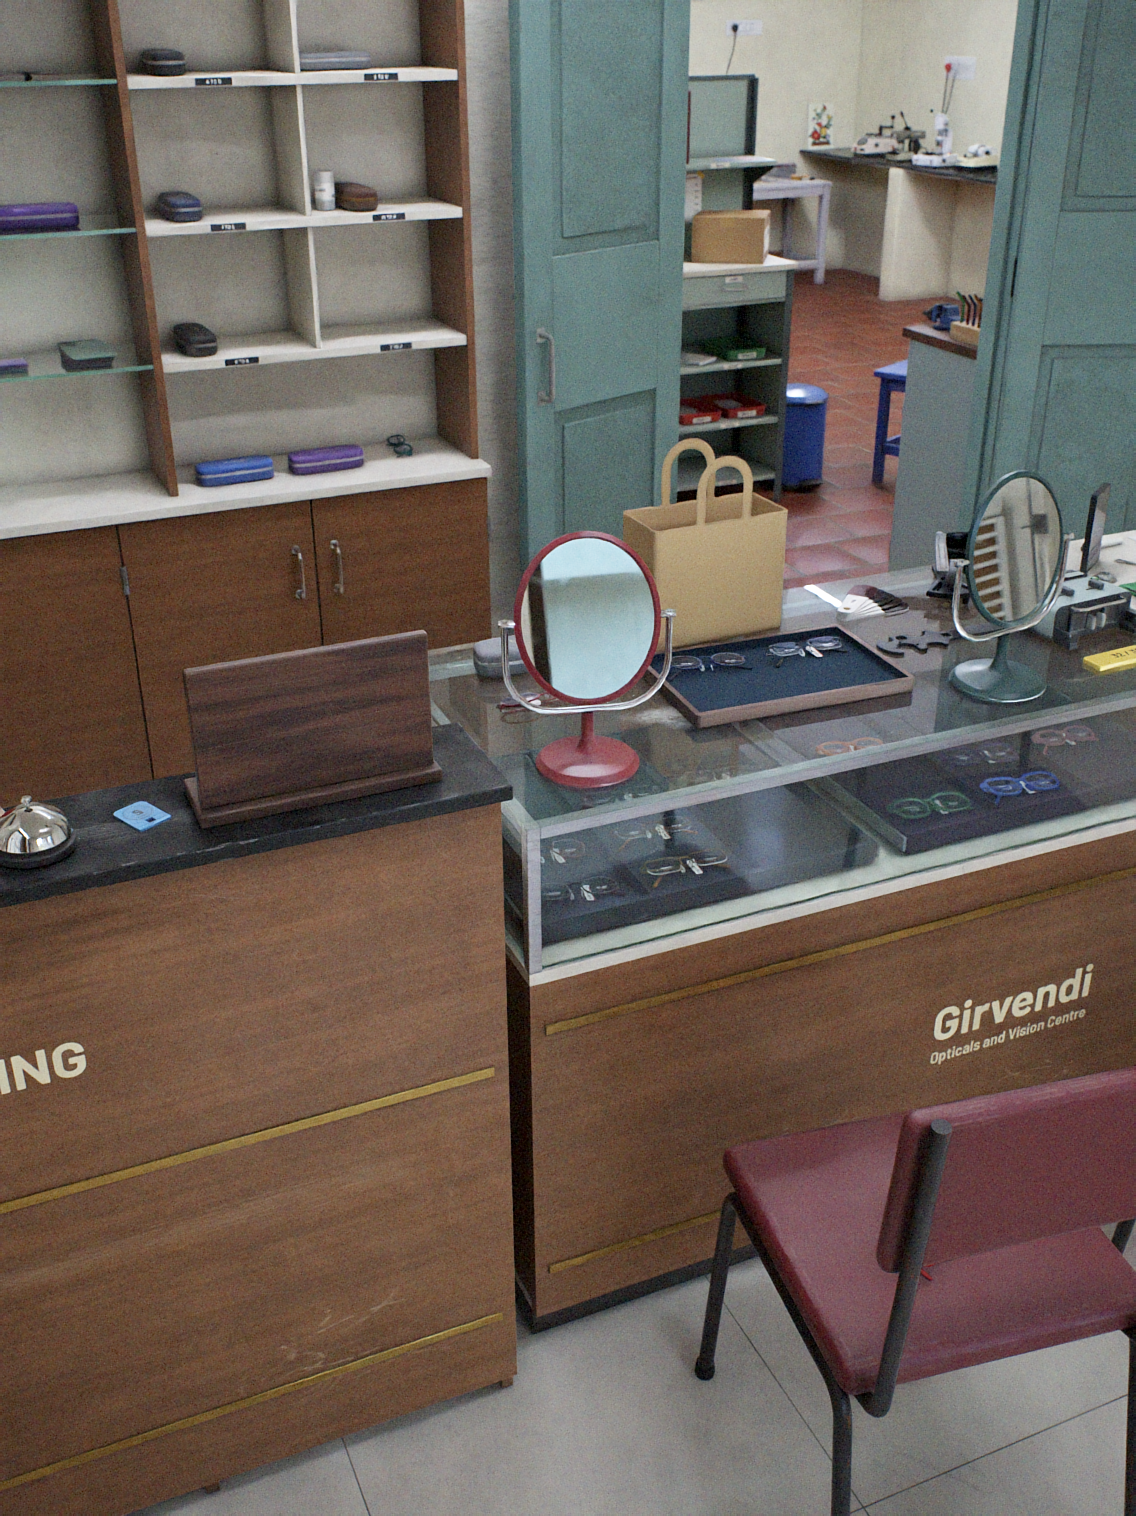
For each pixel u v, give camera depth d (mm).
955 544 2611
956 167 8995
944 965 2218
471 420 3310
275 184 3161
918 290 9691
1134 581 2527
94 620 3101
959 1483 2022
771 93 10036
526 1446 2078
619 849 2152
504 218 3395
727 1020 2084
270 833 1589
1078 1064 2449
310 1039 1752
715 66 9807
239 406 3322
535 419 3402
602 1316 2281
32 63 2894
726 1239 2018
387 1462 2057
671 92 3367
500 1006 1846
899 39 9757
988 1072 2363
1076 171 3862
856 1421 2111
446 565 3370
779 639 2276
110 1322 1805
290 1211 1846
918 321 9041
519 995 1964
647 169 3397
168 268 3145
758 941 2046
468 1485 2024
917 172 9167
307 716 1605
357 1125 1833
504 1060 1884
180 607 3163
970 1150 1466
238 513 3130
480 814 1717
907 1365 1668
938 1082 2324
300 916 1677
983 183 8643
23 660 3076
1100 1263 1787
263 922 1661
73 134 2972
